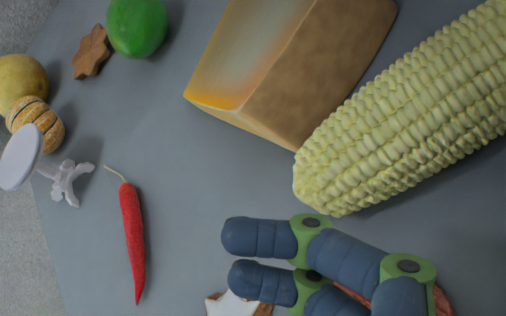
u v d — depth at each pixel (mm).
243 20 383
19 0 709
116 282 447
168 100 468
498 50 229
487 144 271
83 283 479
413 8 324
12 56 605
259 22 357
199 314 374
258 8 367
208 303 357
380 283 177
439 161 258
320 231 193
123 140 499
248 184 376
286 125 336
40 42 694
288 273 203
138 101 500
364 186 272
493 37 231
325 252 189
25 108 542
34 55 696
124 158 490
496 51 229
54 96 623
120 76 535
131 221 431
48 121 545
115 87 535
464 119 242
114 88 536
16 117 544
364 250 183
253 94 324
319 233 192
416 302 160
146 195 452
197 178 414
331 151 272
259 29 353
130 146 489
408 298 161
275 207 354
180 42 480
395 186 272
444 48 241
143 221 445
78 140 557
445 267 269
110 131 519
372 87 266
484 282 255
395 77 257
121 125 508
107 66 558
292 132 340
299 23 312
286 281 201
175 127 451
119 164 493
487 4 241
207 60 419
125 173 482
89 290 470
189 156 428
